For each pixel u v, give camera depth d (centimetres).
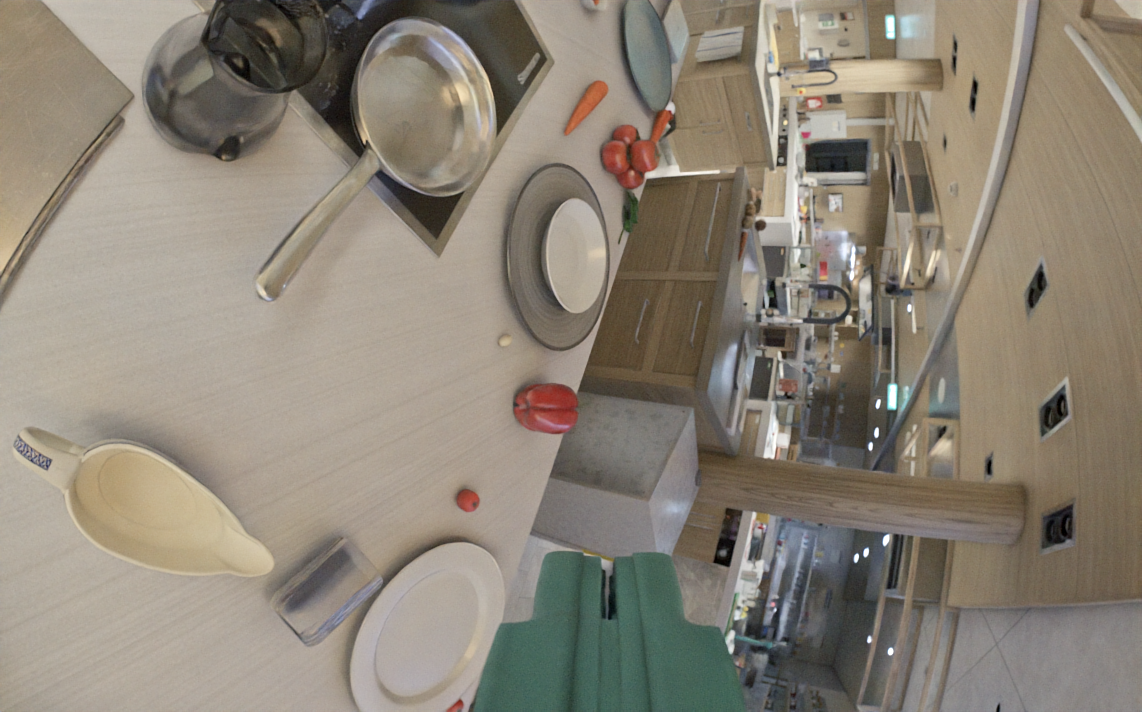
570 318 78.4
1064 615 105.9
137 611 24.1
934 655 214.9
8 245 16.9
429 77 48.4
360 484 45.2
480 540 62.3
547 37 68.7
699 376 177.2
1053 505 128.1
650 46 103.8
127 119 23.5
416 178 48.2
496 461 64.9
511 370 67.0
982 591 178.8
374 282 46.0
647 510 141.6
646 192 249.6
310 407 40.1
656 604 6.0
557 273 73.0
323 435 41.4
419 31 44.0
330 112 39.0
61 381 21.0
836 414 998.5
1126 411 88.4
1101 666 72.7
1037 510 141.5
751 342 255.7
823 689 529.4
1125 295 92.7
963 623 209.1
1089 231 115.6
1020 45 141.5
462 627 57.8
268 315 36.1
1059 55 115.9
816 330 1125.3
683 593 317.3
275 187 35.6
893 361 600.7
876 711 273.1
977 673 163.8
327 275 41.2
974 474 236.3
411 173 47.8
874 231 918.5
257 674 32.6
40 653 16.1
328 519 41.6
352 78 40.4
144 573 25.3
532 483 73.0
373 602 46.0
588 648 5.1
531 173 68.1
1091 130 104.5
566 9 72.7
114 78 21.5
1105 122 94.0
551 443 77.2
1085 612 93.0
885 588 304.0
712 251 209.8
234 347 33.5
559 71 72.4
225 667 29.9
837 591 825.1
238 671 31.0
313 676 38.1
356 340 44.5
